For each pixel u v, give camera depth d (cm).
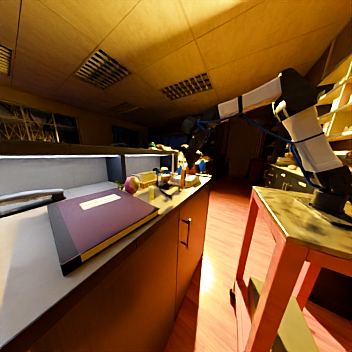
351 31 106.8
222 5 101.7
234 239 130.3
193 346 57.5
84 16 113.2
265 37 128.3
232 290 75.9
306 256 23.1
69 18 115.4
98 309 19.4
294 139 34.7
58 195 40.6
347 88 78.8
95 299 18.6
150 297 33.9
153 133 615.0
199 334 61.4
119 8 106.0
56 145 34.6
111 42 139.7
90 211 30.4
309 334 43.6
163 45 141.6
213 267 97.6
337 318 69.0
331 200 31.7
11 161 38.9
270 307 28.3
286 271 25.1
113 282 21.3
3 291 14.7
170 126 546.7
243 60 160.8
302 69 174.6
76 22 118.8
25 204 37.6
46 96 289.7
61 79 217.0
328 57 131.5
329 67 129.8
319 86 111.5
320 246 21.6
